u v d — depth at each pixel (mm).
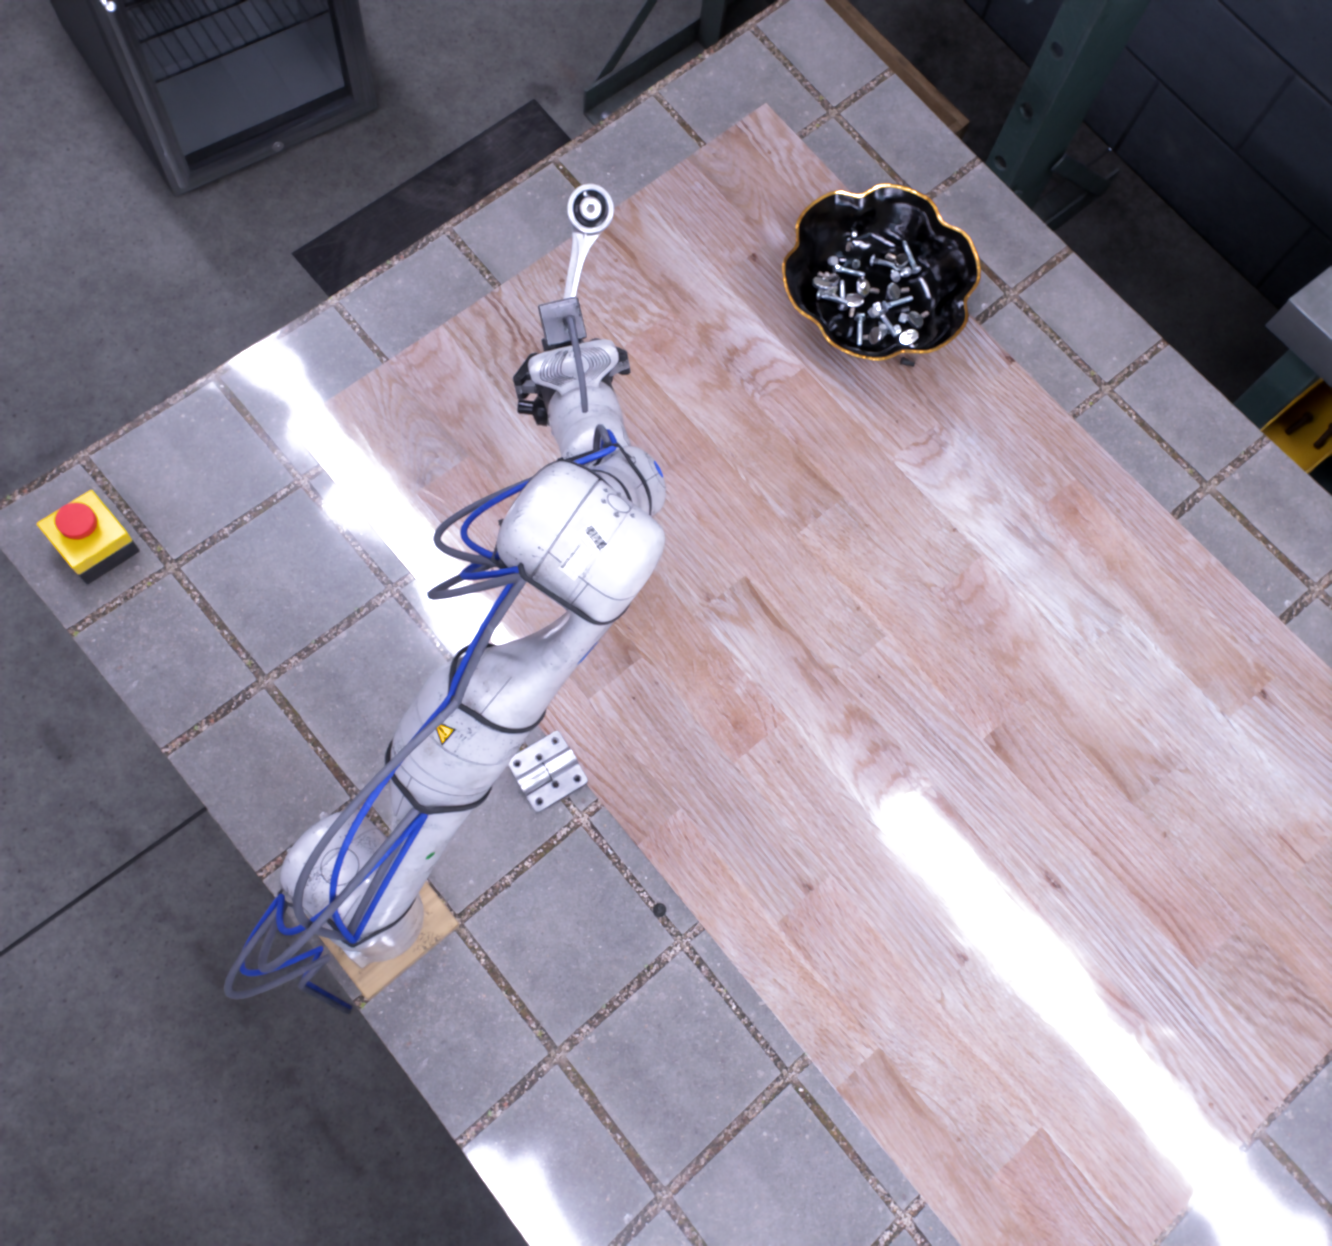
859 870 1577
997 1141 1497
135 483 1652
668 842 1567
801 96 1922
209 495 1655
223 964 2259
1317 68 2487
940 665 1667
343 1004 1776
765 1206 1457
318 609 1622
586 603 976
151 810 2328
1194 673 1693
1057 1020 1544
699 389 1760
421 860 1153
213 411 1691
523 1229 1430
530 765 1574
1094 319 1848
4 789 2320
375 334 1745
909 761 1624
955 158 1912
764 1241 1447
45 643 2404
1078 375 1819
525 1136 1457
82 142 2726
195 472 1663
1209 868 1616
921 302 1812
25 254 2638
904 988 1539
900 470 1748
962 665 1670
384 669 1605
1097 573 1726
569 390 1406
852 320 1798
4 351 2572
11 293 2610
